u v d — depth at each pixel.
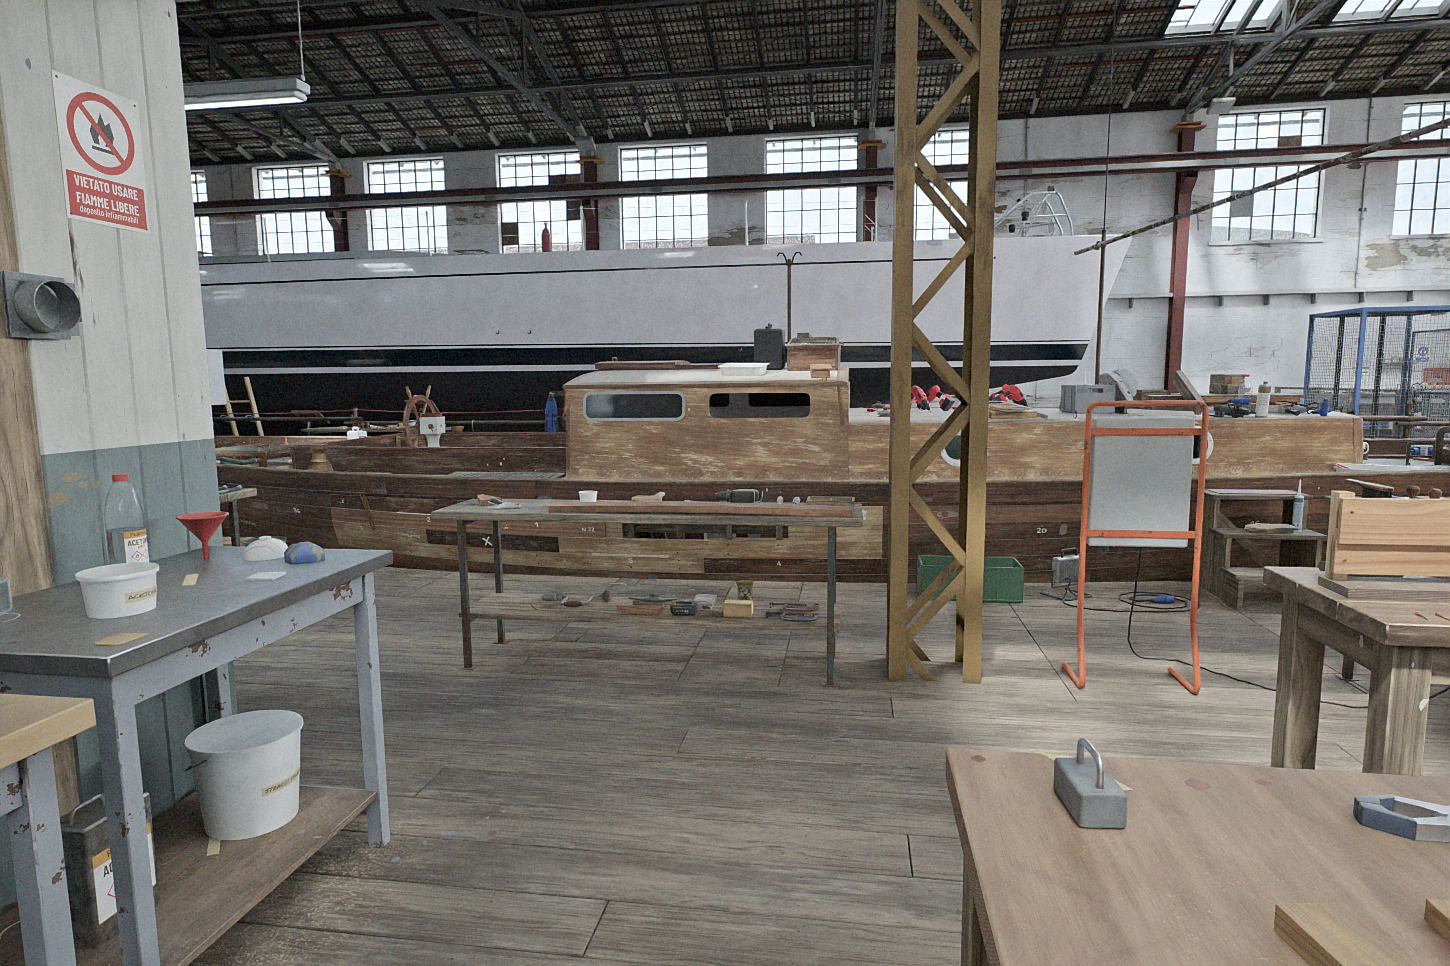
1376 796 0.922
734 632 4.533
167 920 1.871
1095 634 4.429
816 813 2.644
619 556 5.854
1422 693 1.669
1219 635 4.391
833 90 17.867
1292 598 2.051
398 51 17.231
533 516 3.839
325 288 13.333
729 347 13.916
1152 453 3.566
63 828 1.751
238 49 17.344
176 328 2.417
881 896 2.219
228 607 1.832
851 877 2.304
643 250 13.242
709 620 3.818
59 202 2.060
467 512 3.891
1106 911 0.764
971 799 0.967
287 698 3.657
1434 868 0.825
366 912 2.176
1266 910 0.763
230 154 21.174
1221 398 6.559
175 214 2.410
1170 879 0.811
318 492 6.324
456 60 17.434
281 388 14.122
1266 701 3.506
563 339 13.578
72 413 2.098
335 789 2.461
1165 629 4.503
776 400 14.857
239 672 3.994
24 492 1.979
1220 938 0.726
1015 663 3.998
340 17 16.321
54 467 2.052
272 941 2.069
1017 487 5.493
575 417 6.464
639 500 3.901
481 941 2.059
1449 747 3.066
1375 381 13.821
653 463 6.388
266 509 6.555
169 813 2.336
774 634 4.490
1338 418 6.144
